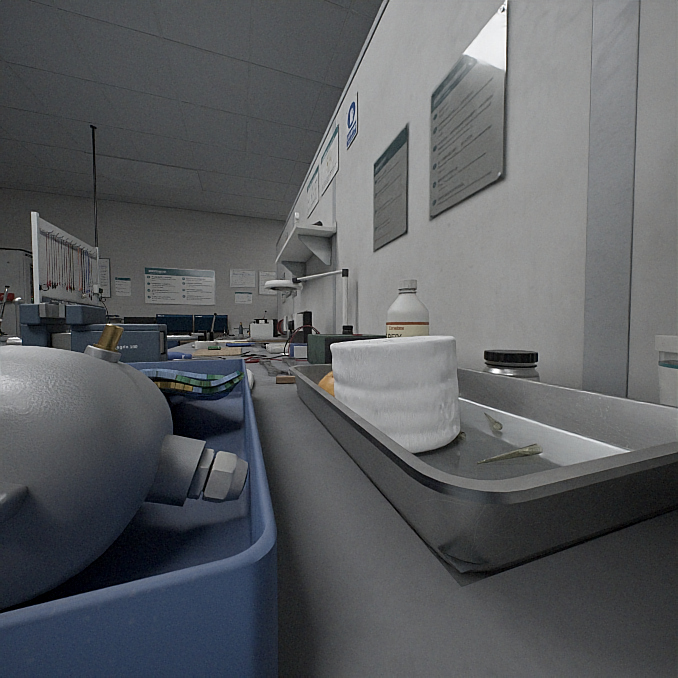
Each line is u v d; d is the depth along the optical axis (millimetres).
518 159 498
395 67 879
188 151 3378
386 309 950
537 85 465
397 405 191
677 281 320
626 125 358
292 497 157
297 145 3268
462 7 617
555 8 438
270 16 1914
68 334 538
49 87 2478
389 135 918
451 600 98
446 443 202
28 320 497
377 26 987
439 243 696
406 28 820
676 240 320
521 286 496
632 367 357
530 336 481
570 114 420
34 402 83
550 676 76
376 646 84
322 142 1615
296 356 849
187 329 4913
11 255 3792
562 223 432
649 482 129
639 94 348
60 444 83
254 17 1921
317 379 403
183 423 270
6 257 3777
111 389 96
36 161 3578
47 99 2608
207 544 119
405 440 191
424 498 114
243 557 53
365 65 1082
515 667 78
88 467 86
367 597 99
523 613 93
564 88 427
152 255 4882
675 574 108
